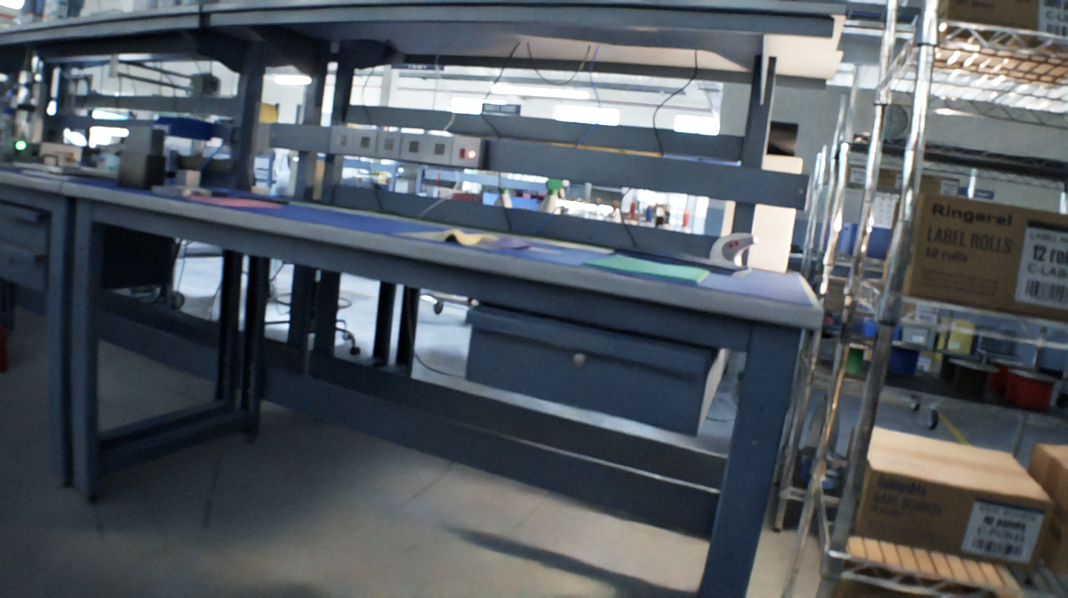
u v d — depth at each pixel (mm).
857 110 6320
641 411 1018
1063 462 913
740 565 974
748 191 1617
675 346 996
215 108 2394
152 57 2315
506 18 1485
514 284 1095
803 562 1888
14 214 1641
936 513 906
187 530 1602
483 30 1753
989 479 926
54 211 1579
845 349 1272
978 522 882
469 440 1929
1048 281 837
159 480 1833
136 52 2270
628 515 2102
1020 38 833
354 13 1640
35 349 2756
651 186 1706
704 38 1535
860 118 6313
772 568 1838
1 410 2042
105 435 1798
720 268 1304
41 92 1896
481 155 1855
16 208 1641
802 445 3027
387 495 2013
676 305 964
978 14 852
